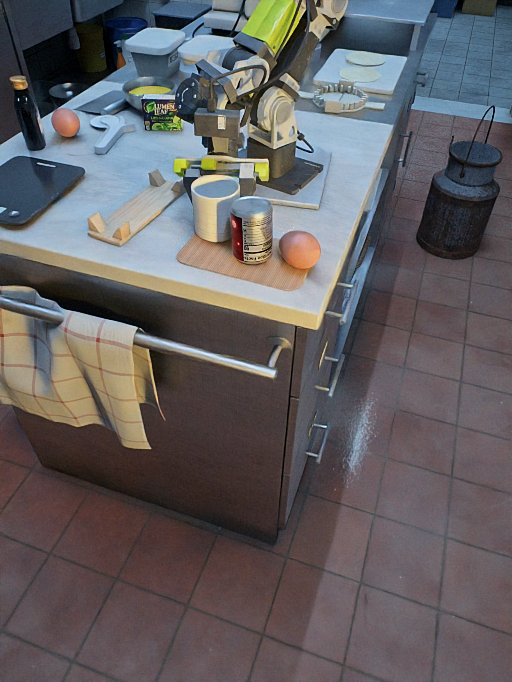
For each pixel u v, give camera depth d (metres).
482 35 4.795
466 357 1.949
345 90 1.411
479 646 1.273
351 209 0.999
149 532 1.456
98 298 0.966
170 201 0.992
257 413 1.046
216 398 1.058
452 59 4.310
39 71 3.394
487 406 1.790
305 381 1.001
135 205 0.977
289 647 1.263
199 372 1.017
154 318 0.952
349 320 1.905
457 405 1.791
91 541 1.435
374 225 2.156
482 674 1.232
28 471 1.581
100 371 0.955
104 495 1.532
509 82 3.965
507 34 4.832
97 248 0.895
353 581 1.375
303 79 1.475
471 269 2.328
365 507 1.521
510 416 1.762
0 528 1.456
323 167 1.092
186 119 0.864
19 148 1.148
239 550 1.426
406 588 1.365
